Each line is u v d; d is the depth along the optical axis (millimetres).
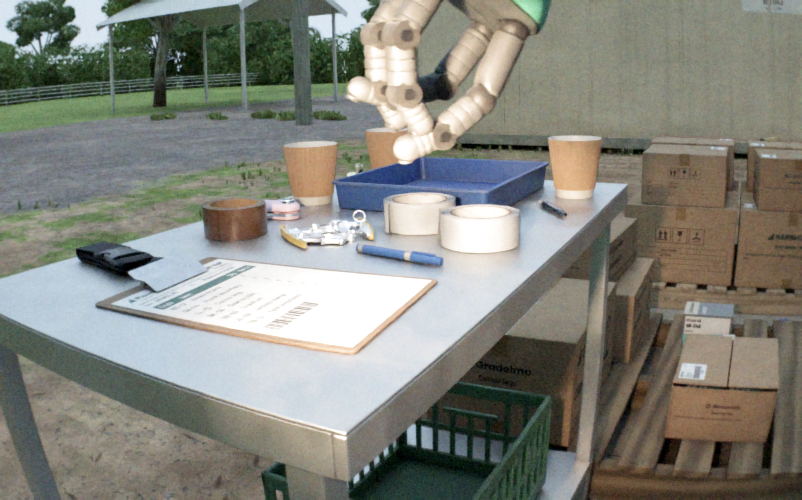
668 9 8066
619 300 2137
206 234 1045
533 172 1335
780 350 2081
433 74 456
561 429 1665
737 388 1700
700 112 8078
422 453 1530
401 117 444
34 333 641
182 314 692
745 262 2879
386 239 1020
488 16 435
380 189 1206
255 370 567
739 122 7856
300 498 510
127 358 581
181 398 537
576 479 1426
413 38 396
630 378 2038
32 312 687
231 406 509
